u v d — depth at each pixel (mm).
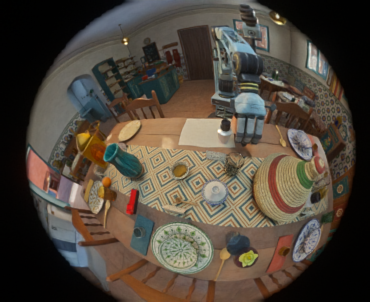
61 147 886
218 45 350
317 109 810
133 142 613
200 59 2378
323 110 601
